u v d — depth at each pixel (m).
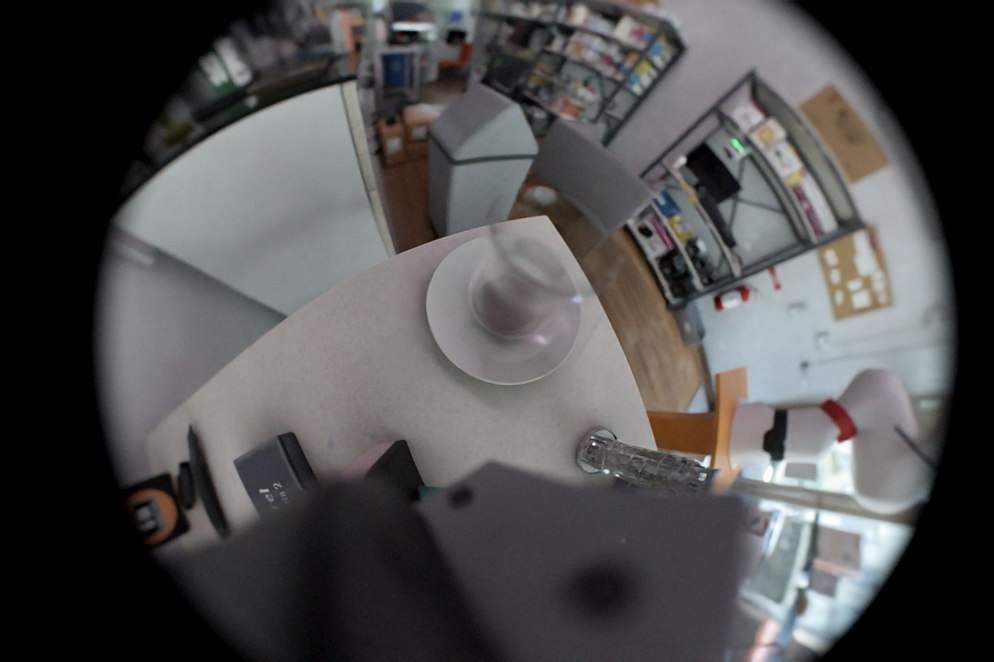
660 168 1.234
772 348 0.948
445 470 0.112
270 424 0.065
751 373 1.208
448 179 0.589
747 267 0.964
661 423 0.501
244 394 0.056
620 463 0.112
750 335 1.154
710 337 1.608
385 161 0.972
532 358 0.135
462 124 0.423
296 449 0.068
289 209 0.139
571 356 0.158
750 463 0.218
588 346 0.165
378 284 0.120
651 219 1.365
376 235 0.358
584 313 0.170
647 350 1.429
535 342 0.142
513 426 0.133
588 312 0.172
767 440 0.182
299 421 0.078
